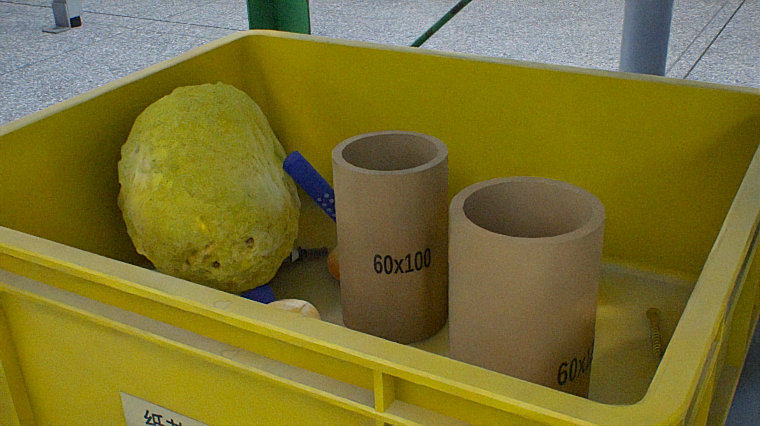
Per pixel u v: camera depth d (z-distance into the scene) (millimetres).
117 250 526
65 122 472
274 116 617
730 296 286
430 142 456
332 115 591
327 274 536
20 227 460
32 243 331
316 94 590
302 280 531
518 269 317
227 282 463
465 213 349
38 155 460
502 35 1561
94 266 313
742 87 458
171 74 537
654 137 485
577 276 322
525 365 336
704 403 305
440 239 451
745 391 439
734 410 426
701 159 477
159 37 1638
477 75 524
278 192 480
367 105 573
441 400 262
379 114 572
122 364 340
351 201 434
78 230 496
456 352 357
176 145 444
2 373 376
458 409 260
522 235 371
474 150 547
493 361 340
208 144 451
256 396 306
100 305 327
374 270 446
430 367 252
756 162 372
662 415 230
